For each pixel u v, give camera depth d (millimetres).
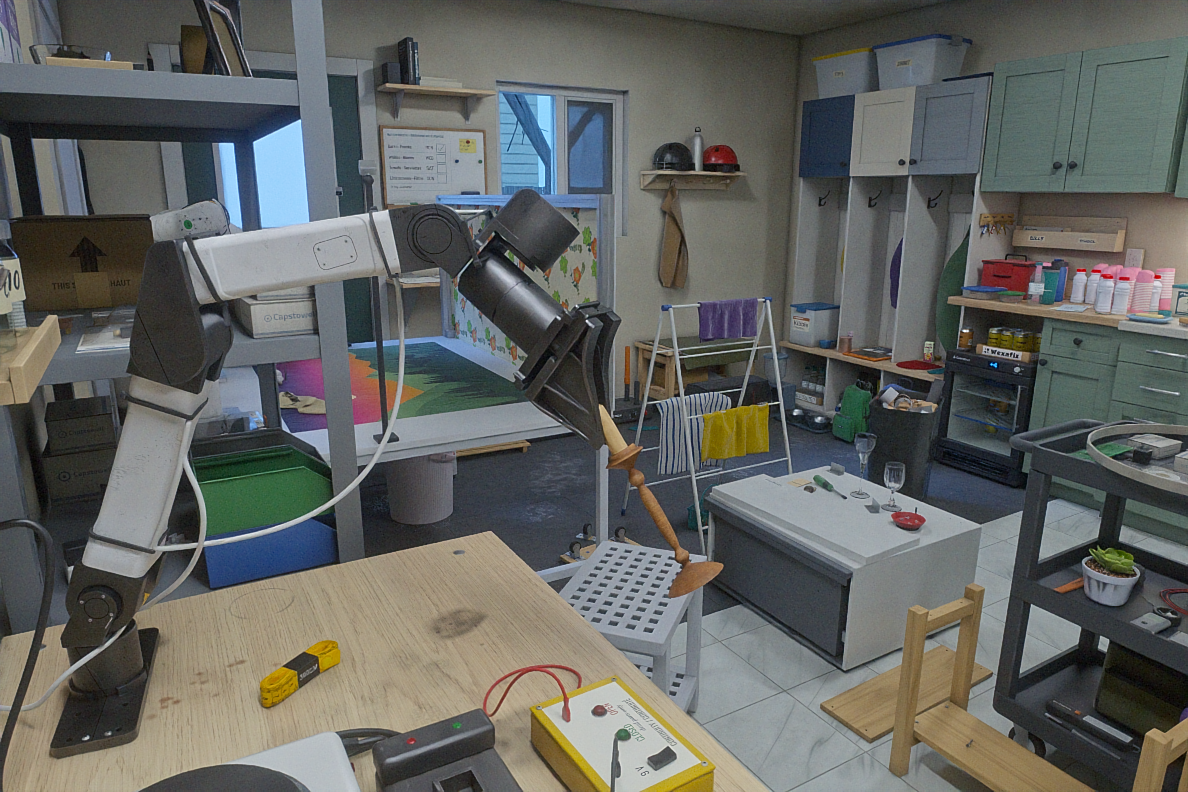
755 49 5205
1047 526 3411
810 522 2502
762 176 5471
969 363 3961
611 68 4706
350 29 3930
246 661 840
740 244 5506
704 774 624
